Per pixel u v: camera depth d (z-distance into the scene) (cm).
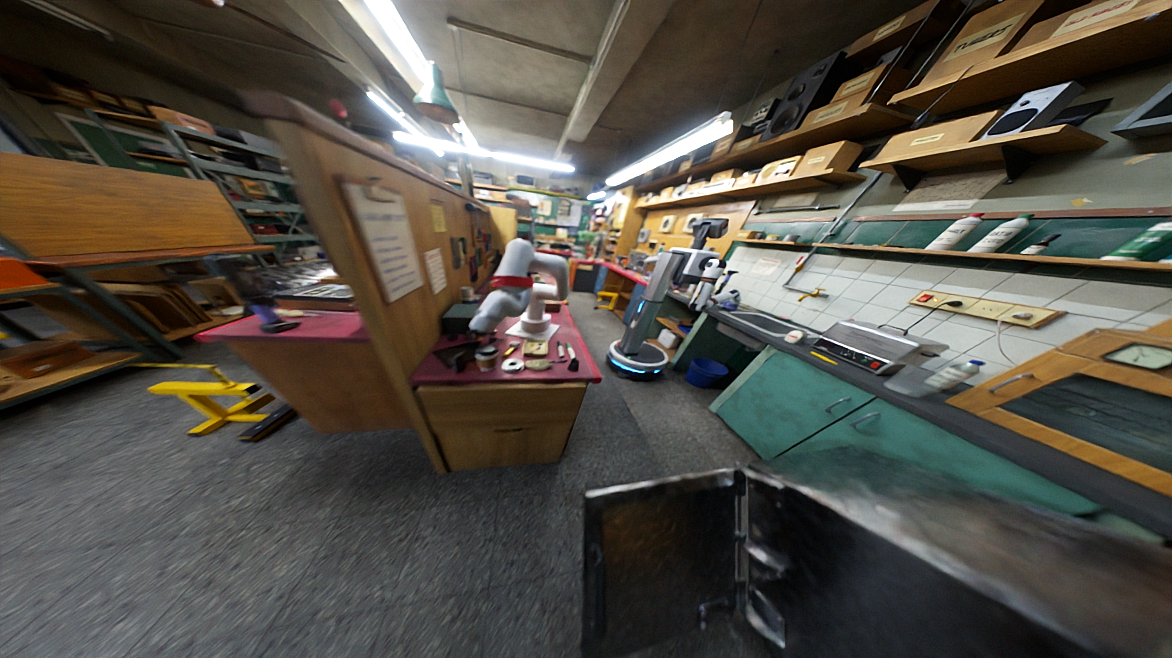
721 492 69.0
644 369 186.0
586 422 148.2
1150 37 69.2
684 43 162.5
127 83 281.8
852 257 142.9
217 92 341.2
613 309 364.6
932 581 42.4
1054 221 88.7
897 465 74.2
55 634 60.1
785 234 180.4
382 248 50.1
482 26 168.9
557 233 605.2
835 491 61.5
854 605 51.9
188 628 63.1
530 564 82.8
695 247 146.0
